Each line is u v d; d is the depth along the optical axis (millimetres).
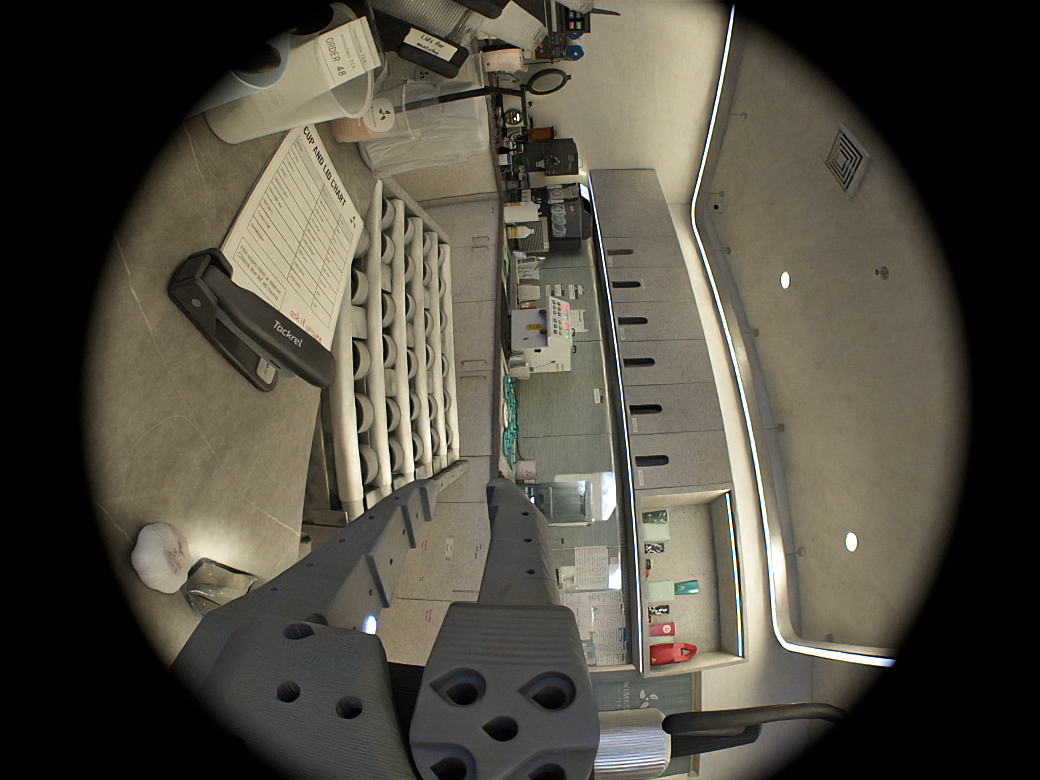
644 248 3104
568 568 2635
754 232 2903
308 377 365
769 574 2401
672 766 2048
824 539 2153
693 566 2549
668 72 2582
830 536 2089
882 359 1623
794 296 2454
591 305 3427
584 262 3620
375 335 1056
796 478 2554
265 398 396
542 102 2918
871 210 1511
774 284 2714
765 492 2570
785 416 2713
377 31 417
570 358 2671
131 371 222
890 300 1507
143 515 223
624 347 2767
